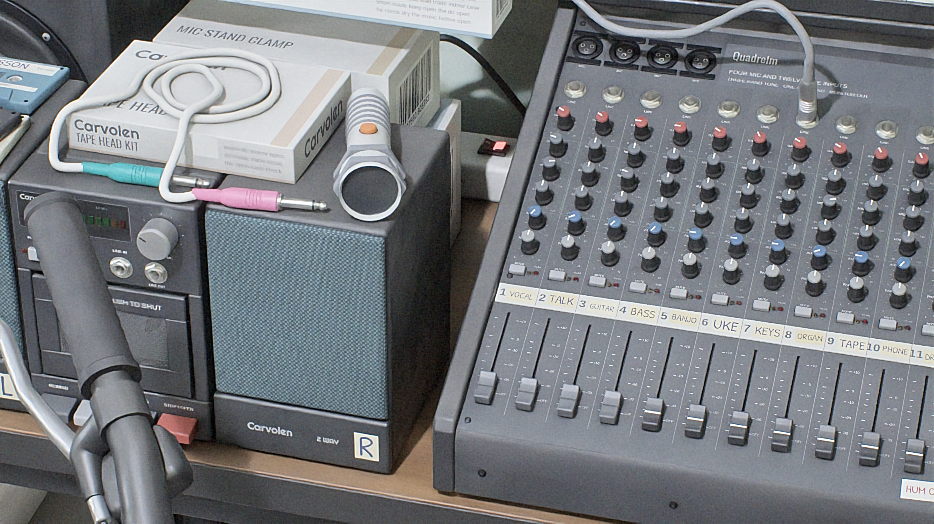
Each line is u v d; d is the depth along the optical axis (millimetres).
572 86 1714
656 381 1557
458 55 1982
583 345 1581
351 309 1532
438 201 1611
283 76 1621
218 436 1622
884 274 1590
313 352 1560
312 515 1610
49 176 1559
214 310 1565
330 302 1534
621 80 1714
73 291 1331
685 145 1672
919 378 1538
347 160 1507
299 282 1533
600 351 1575
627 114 1694
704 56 1718
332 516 1605
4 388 1649
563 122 1684
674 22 1739
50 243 1351
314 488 1596
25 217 1370
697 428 1521
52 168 1568
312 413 1588
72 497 1961
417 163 1575
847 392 1537
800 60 1708
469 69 1986
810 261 1598
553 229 1640
